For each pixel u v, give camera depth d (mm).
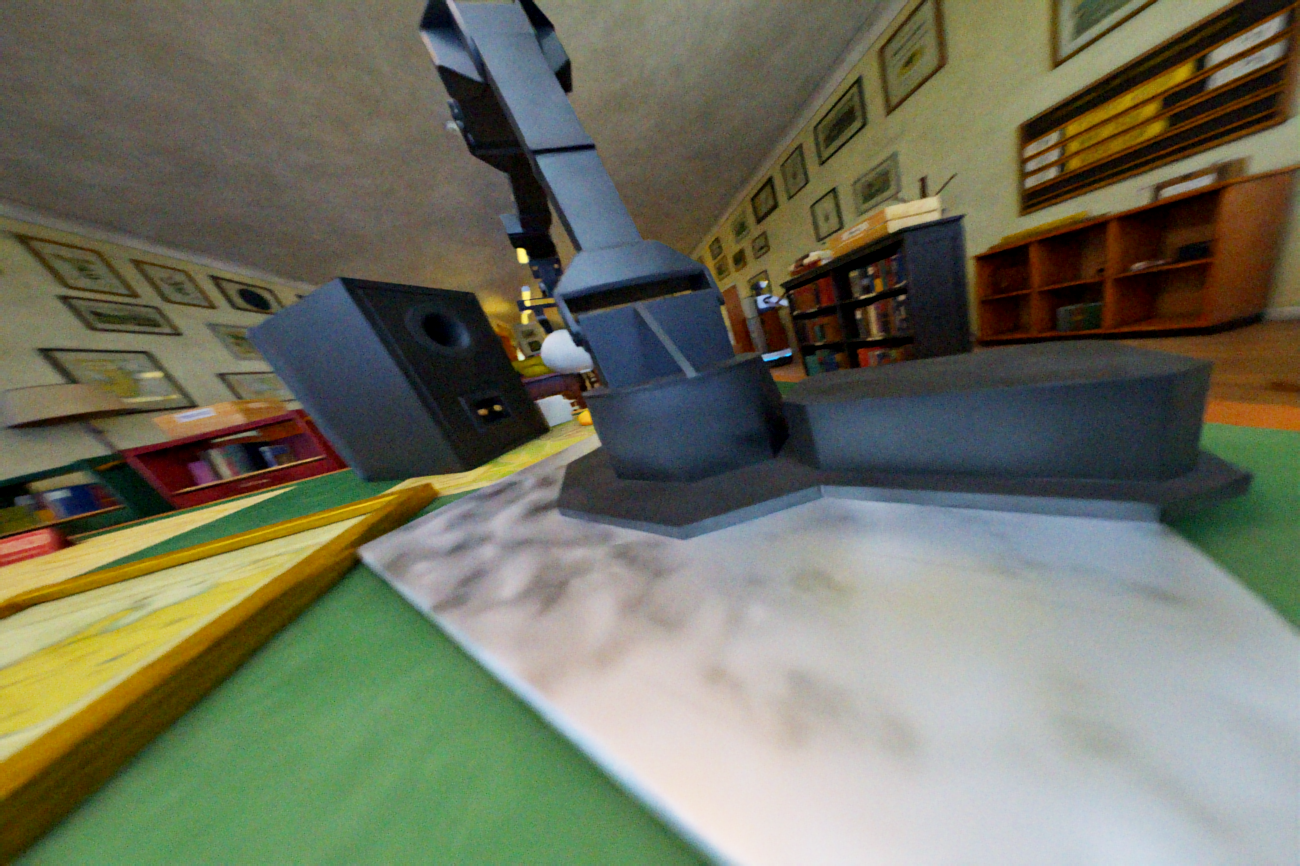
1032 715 58
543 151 202
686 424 163
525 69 208
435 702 99
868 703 65
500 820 68
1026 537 96
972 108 2325
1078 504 97
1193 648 62
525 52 210
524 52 210
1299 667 56
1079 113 1900
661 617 99
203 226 3111
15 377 2143
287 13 1706
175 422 1680
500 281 6751
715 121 3369
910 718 62
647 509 154
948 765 54
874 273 1670
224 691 124
